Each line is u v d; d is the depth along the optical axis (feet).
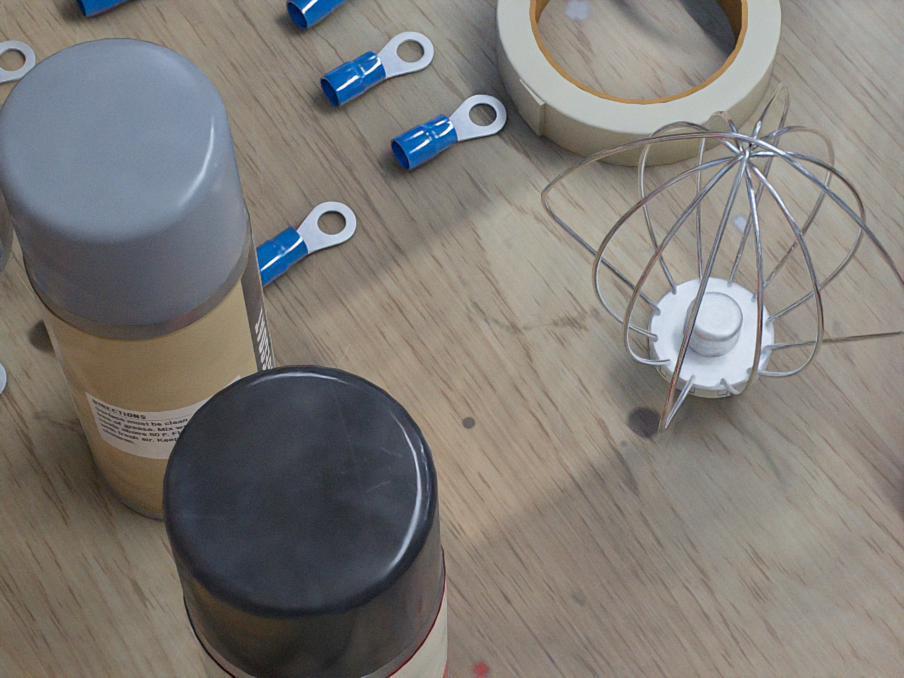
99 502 2.604
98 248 2.024
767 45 2.771
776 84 2.840
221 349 2.265
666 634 2.533
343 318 2.703
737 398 2.655
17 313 2.708
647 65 2.853
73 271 2.074
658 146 2.749
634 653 2.523
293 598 1.720
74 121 2.054
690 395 2.658
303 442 1.774
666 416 2.340
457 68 2.852
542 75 2.754
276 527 1.744
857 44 2.864
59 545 2.582
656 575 2.562
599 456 2.625
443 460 2.624
